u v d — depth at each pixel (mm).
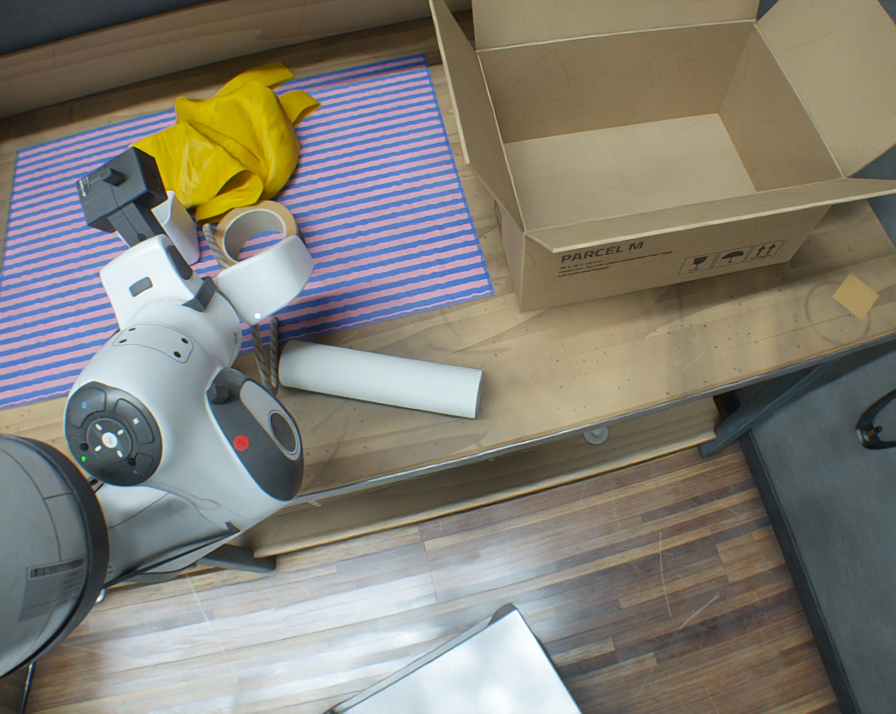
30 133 903
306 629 1379
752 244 737
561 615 1406
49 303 765
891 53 613
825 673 1336
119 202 493
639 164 870
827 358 765
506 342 752
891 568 1052
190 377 414
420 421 707
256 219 791
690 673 1344
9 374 719
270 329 748
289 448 461
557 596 1425
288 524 1350
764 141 803
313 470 679
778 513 1449
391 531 1489
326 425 703
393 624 1391
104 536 275
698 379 733
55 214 830
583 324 764
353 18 970
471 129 554
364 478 679
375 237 815
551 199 841
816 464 1254
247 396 446
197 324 466
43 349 736
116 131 901
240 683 1317
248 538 1333
